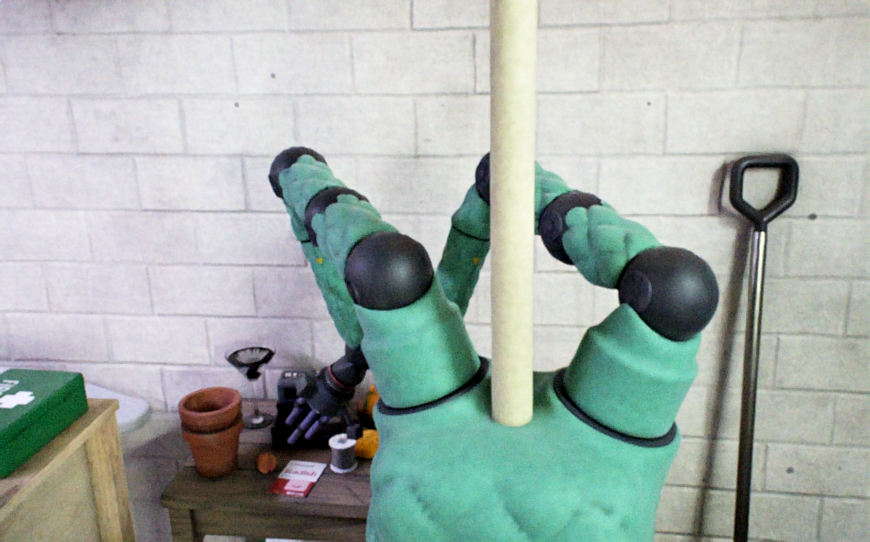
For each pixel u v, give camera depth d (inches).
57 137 73.46
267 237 73.59
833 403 70.83
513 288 39.31
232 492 64.41
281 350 76.99
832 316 68.51
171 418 81.05
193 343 78.08
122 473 64.09
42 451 55.76
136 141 72.51
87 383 76.09
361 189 70.90
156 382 80.00
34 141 73.90
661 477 41.66
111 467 62.51
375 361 43.72
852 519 73.92
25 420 54.21
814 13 61.65
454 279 54.84
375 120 68.82
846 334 68.81
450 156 68.85
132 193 74.12
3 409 55.05
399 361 42.88
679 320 38.74
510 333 40.05
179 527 65.61
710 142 65.53
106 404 61.65
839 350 69.32
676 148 66.04
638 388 39.68
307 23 67.16
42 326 79.82
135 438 82.38
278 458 68.69
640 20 63.46
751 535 75.87
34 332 80.15
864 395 70.22
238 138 71.07
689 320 38.84
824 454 72.39
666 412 40.63
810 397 70.96
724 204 66.89
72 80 71.60
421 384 43.00
